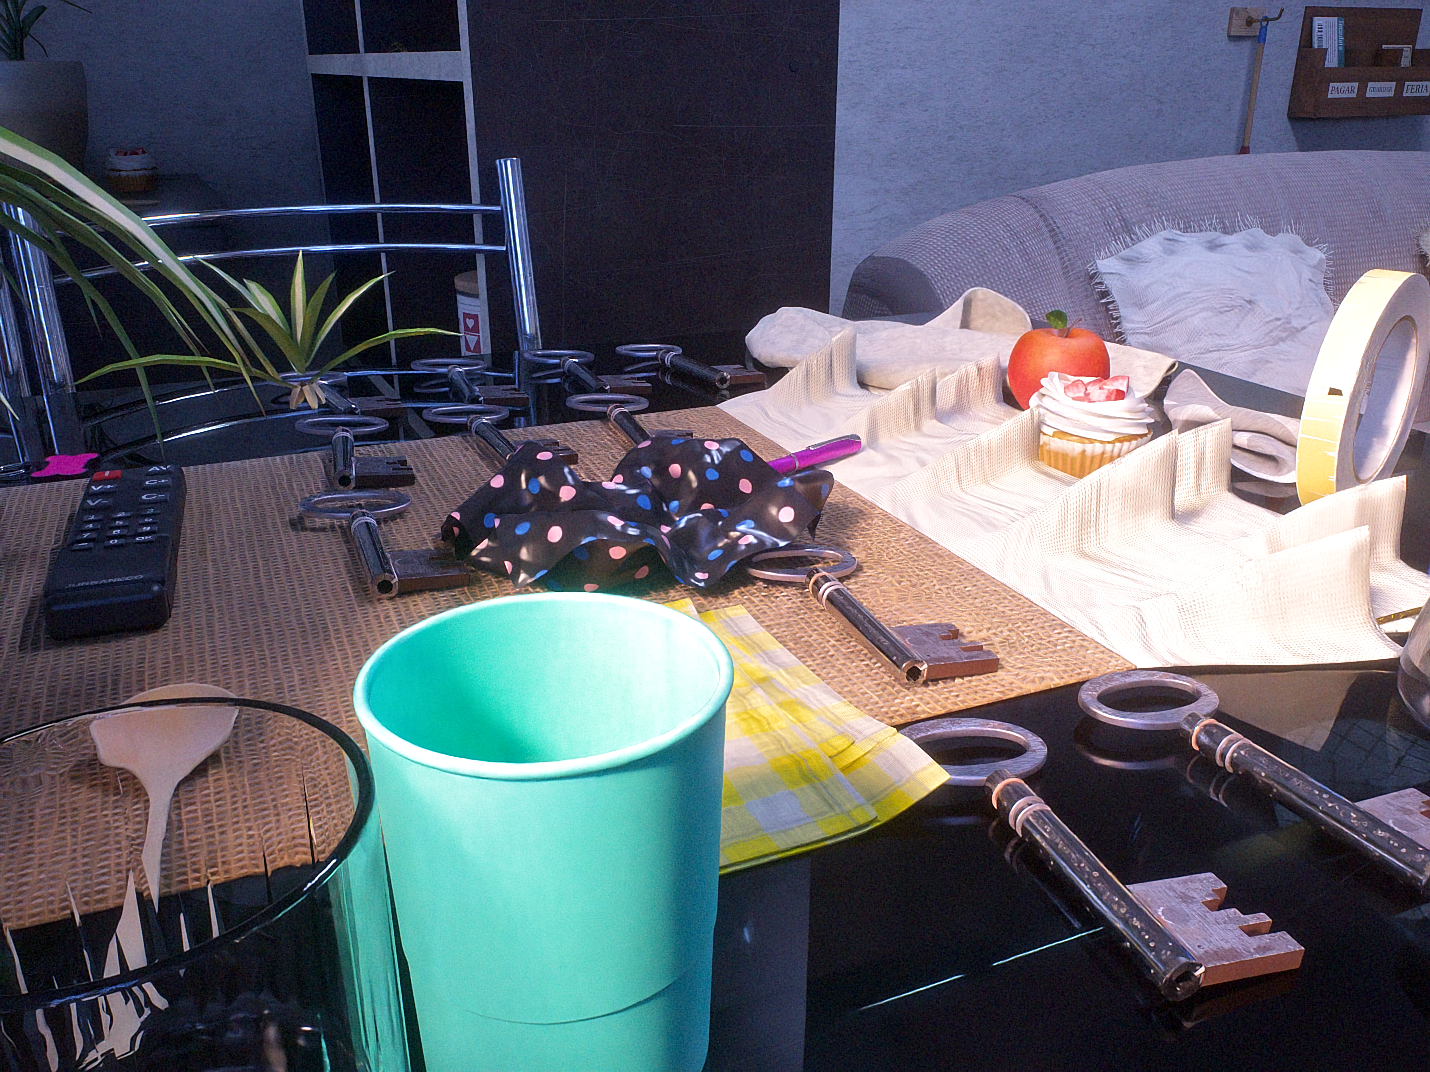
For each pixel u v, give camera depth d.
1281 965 0.300
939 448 0.686
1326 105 2.791
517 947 0.226
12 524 0.591
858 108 2.368
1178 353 1.542
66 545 0.517
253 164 1.936
